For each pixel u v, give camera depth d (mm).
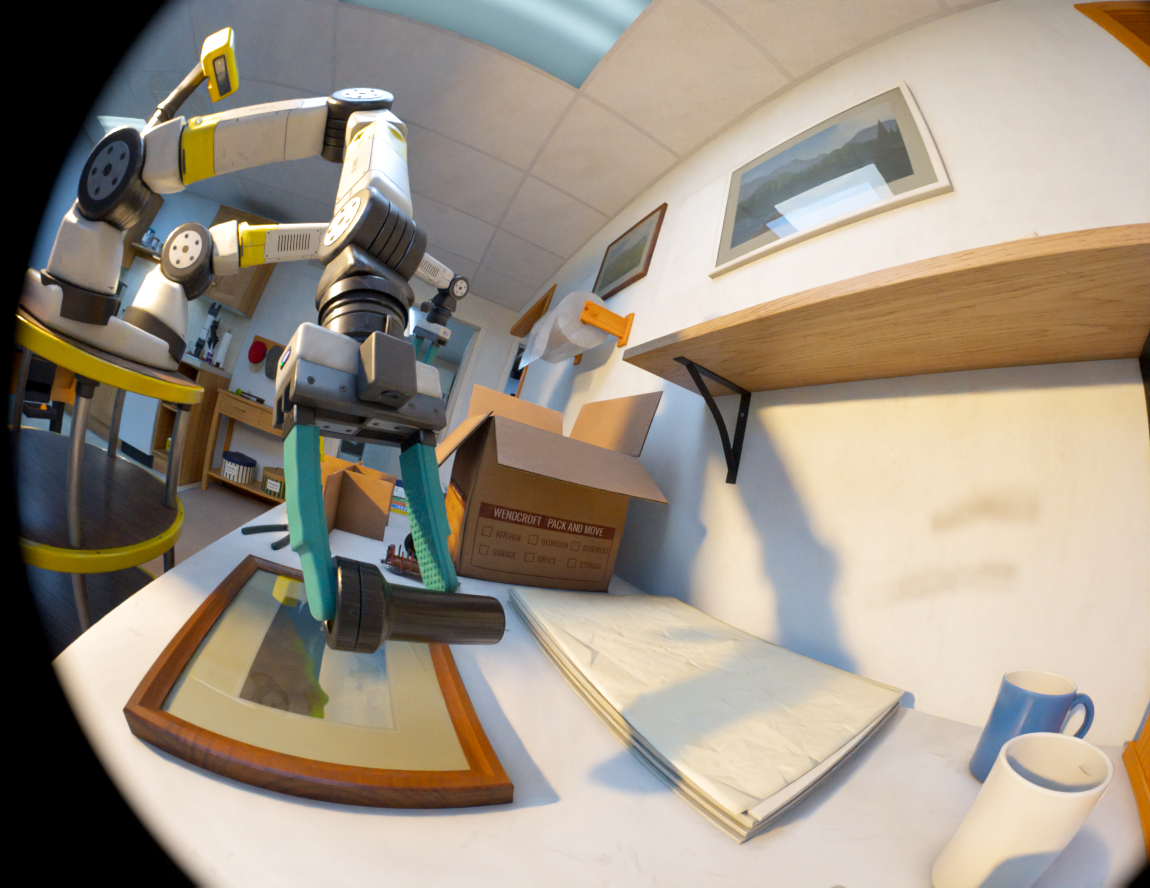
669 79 964
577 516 654
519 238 2142
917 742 225
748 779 169
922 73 482
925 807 130
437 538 195
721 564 646
